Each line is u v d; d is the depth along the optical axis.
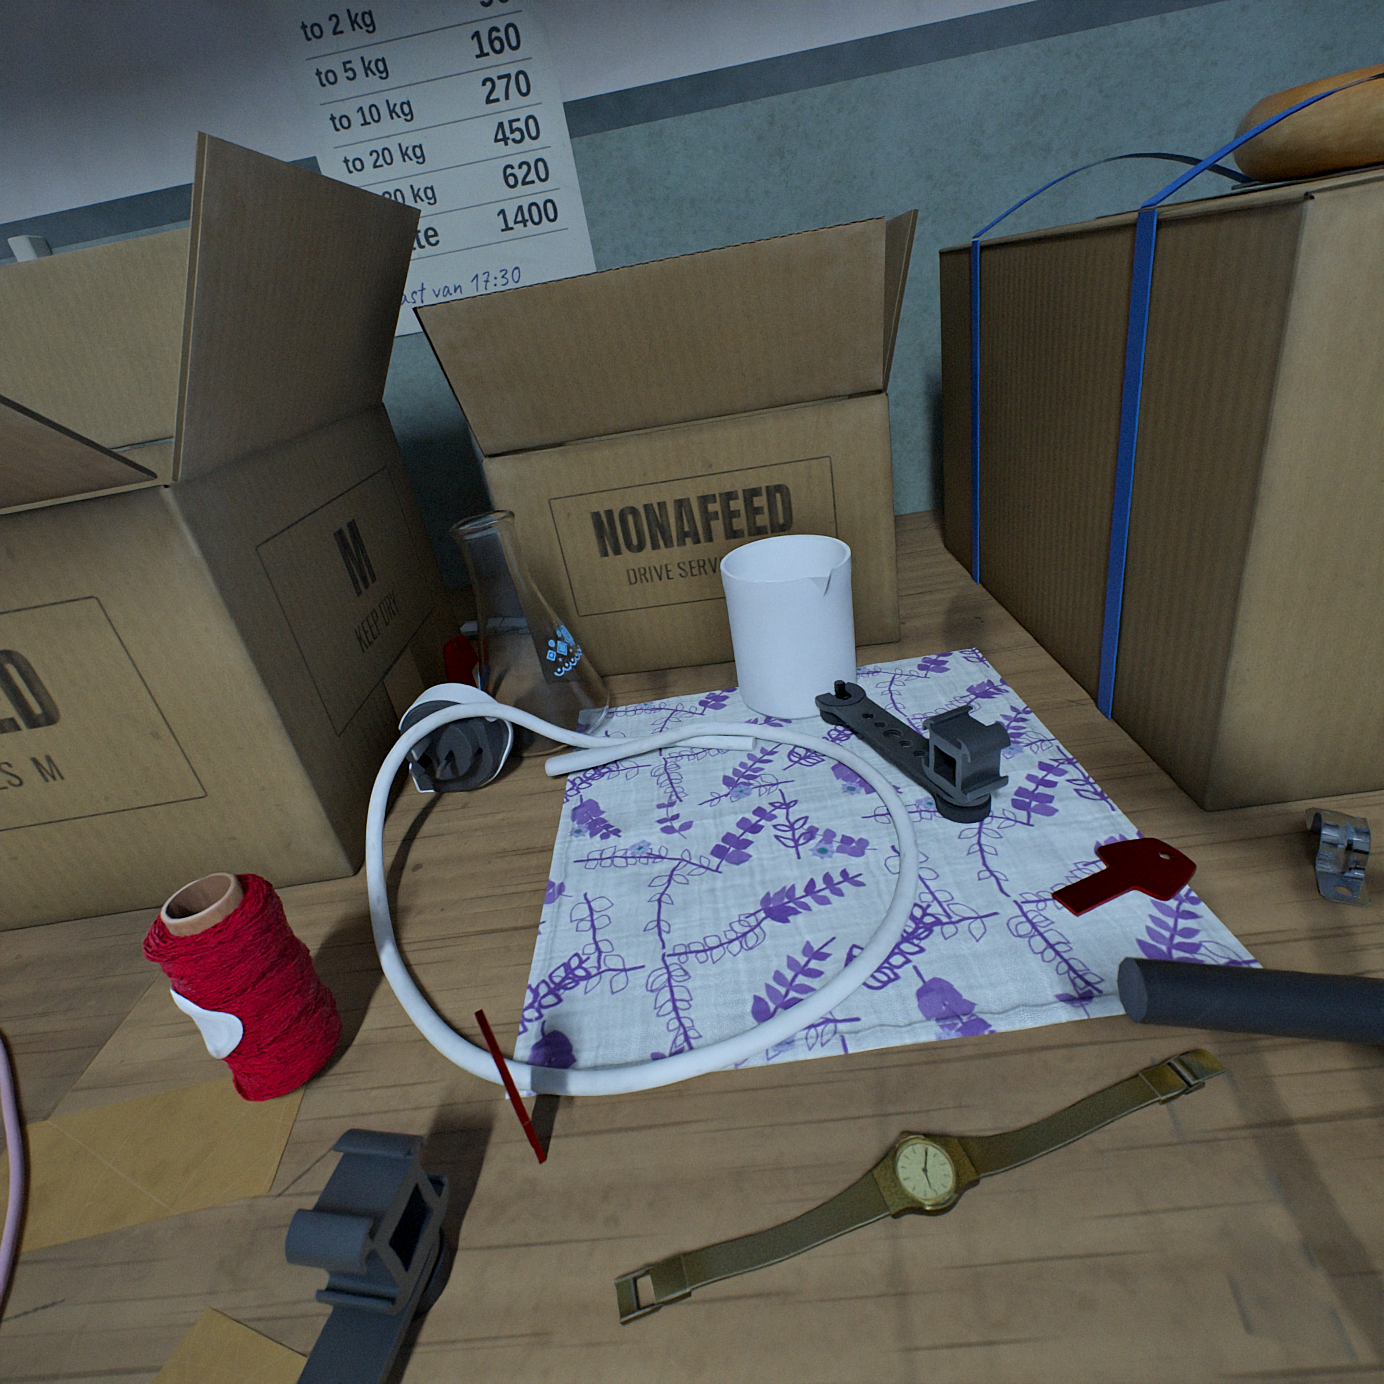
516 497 0.471
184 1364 0.200
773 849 0.338
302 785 0.348
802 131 0.605
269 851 0.364
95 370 0.502
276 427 0.360
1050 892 0.289
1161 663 0.329
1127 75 0.587
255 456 0.348
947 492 0.602
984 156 0.612
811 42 0.580
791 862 0.329
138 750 0.337
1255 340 0.244
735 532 0.470
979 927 0.281
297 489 0.379
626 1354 0.186
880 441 0.438
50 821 0.352
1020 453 0.445
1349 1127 0.203
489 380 0.422
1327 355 0.233
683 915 0.311
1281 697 0.288
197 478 0.304
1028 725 0.388
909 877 0.299
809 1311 0.188
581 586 0.495
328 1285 0.193
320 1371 0.183
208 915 0.237
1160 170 0.615
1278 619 0.273
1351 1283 0.175
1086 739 0.372
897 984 0.265
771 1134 0.228
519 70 0.588
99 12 0.575
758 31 0.577
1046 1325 0.177
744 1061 0.249
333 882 0.373
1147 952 0.259
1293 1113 0.208
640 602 0.497
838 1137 0.223
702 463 0.452
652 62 0.586
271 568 0.345
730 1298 0.193
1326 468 0.249
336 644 0.393
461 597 0.741
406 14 0.573
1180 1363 0.168
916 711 0.418
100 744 0.335
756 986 0.274
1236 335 0.252
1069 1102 0.221
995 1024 0.245
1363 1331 0.167
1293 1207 0.189
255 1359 0.198
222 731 0.334
